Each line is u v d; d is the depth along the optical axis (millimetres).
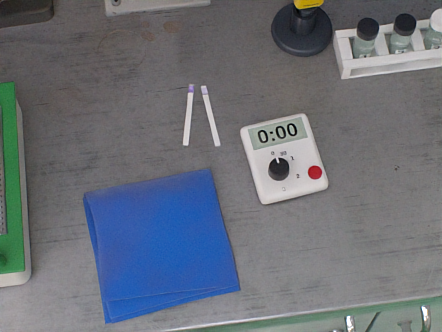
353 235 1079
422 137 1127
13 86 1078
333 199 1096
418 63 1161
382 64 1135
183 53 1168
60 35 1177
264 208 1091
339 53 1143
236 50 1170
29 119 1132
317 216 1087
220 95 1146
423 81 1156
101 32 1179
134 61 1163
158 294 1045
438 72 1161
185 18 1188
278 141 1098
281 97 1146
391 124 1133
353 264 1066
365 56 1138
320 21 1172
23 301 1046
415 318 1279
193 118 1134
